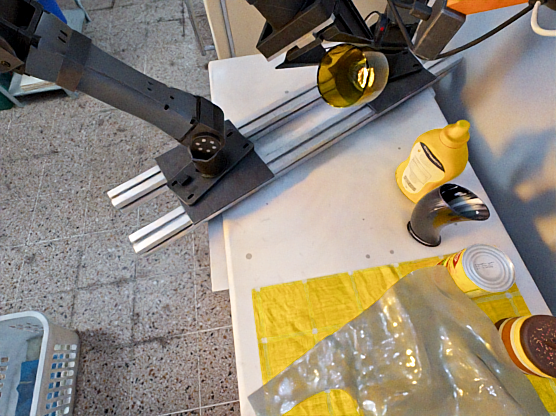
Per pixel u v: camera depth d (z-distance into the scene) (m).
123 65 0.372
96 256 1.465
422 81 0.654
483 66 0.661
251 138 0.645
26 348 1.290
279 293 0.513
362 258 0.535
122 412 1.177
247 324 0.494
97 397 1.202
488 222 0.555
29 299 1.386
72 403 1.184
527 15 0.542
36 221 1.563
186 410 1.172
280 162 0.584
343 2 0.314
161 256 1.451
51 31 0.309
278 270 0.532
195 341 1.278
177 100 0.416
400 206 0.576
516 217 0.642
